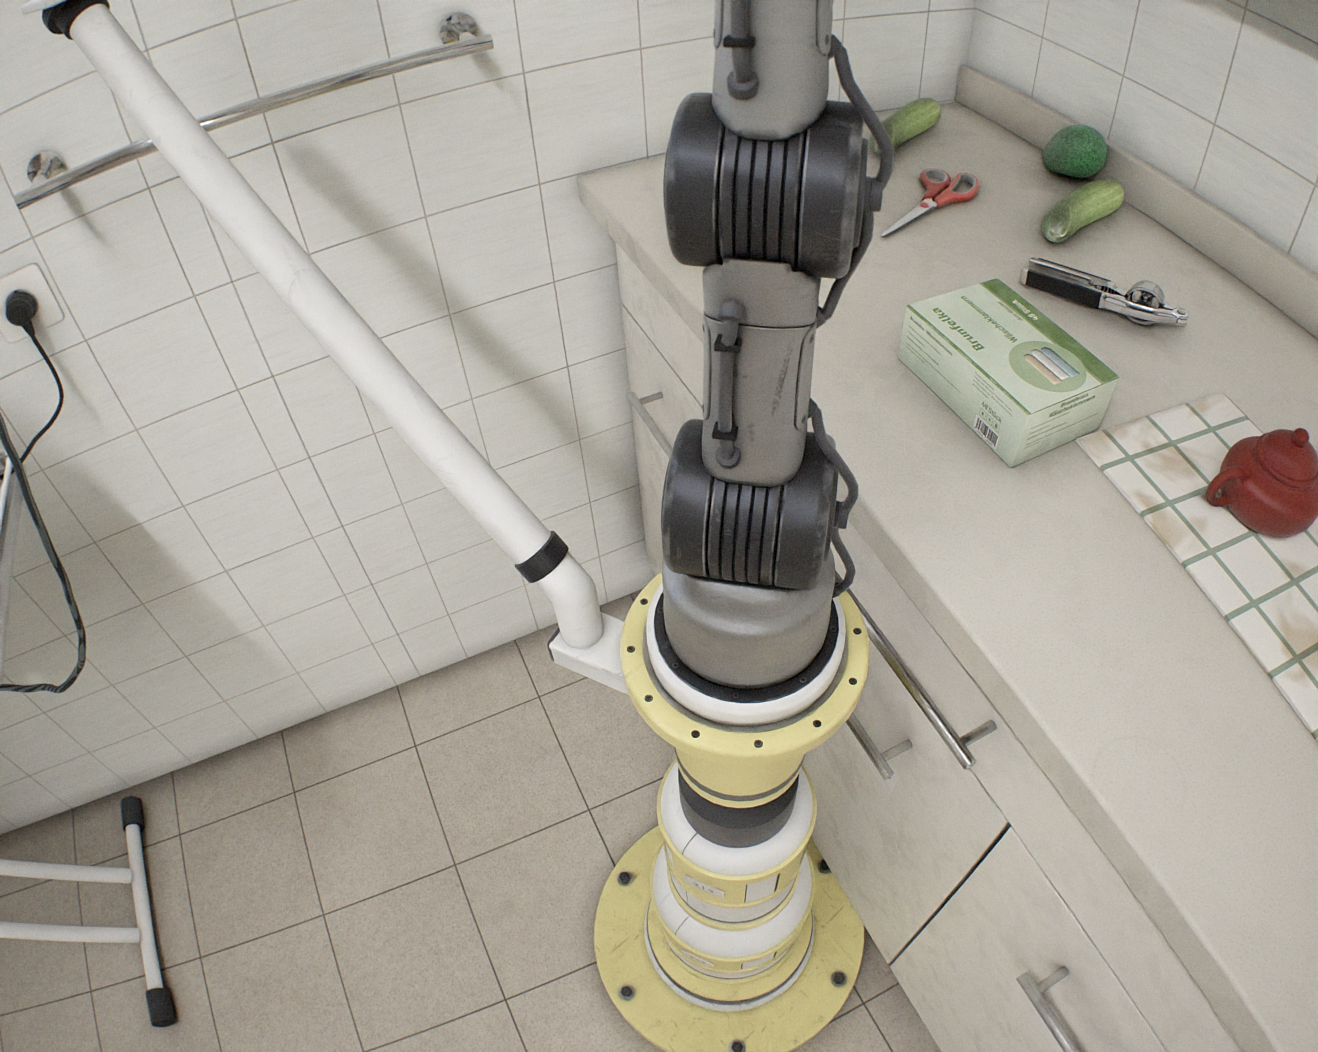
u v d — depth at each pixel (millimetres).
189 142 452
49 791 1314
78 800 1368
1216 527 605
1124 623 554
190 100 742
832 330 784
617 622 626
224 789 1420
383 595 1389
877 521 629
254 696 1409
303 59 773
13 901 1232
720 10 297
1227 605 554
